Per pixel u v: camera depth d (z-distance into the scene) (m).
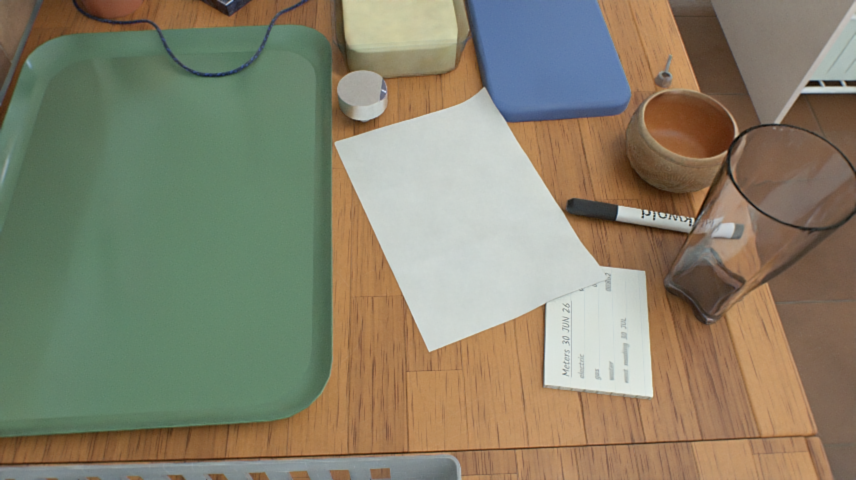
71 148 0.569
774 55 1.774
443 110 0.602
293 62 0.629
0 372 0.462
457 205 0.547
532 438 0.449
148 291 0.499
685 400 0.465
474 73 0.628
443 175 0.563
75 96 0.601
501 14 0.649
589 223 0.542
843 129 1.848
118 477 0.382
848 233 1.663
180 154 0.568
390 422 0.452
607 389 0.462
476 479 0.434
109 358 0.470
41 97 0.599
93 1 0.637
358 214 0.541
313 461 0.374
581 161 0.575
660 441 0.450
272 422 0.451
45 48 0.614
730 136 0.542
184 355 0.473
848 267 1.611
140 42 0.629
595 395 0.466
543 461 0.441
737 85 1.928
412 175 0.562
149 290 0.499
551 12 0.653
